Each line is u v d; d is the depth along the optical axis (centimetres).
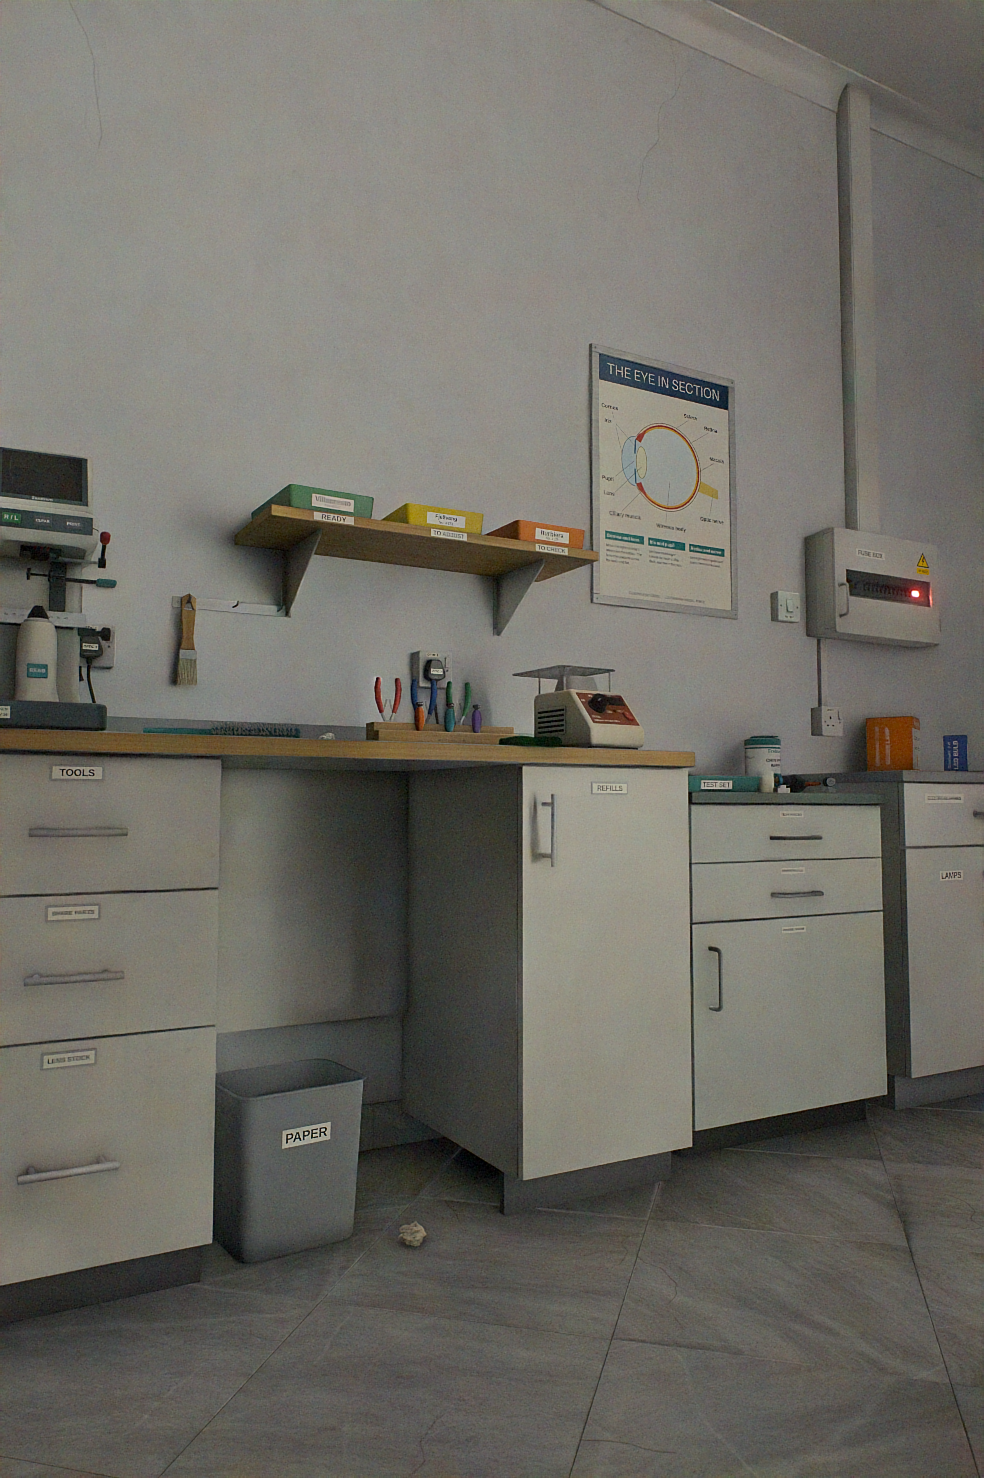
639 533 283.4
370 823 235.5
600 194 284.7
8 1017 151.8
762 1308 160.5
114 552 216.8
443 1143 239.3
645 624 283.3
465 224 263.2
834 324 326.7
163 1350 147.9
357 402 245.7
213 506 227.5
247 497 231.4
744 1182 214.5
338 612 240.2
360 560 243.7
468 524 228.0
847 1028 248.2
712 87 307.5
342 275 245.8
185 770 166.2
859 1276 171.5
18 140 212.6
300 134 242.8
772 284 314.6
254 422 233.2
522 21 275.5
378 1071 238.2
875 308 336.5
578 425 276.4
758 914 236.8
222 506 228.5
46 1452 124.5
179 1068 163.0
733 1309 160.2
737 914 233.8
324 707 237.2
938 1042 266.0
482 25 269.3
